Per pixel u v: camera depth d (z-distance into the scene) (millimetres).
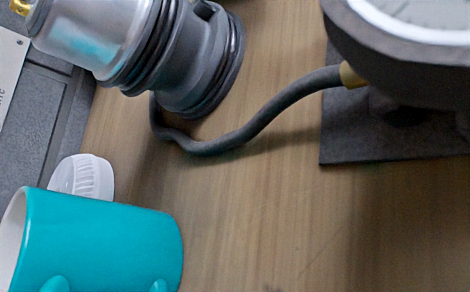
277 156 188
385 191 138
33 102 442
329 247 150
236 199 203
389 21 74
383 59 72
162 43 203
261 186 190
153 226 218
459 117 98
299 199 169
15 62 429
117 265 190
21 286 158
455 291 112
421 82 72
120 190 328
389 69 74
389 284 127
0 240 215
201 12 232
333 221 152
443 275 116
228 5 272
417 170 131
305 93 159
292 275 160
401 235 129
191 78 232
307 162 171
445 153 122
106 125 408
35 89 445
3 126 417
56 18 176
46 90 454
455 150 120
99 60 203
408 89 76
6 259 216
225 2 277
